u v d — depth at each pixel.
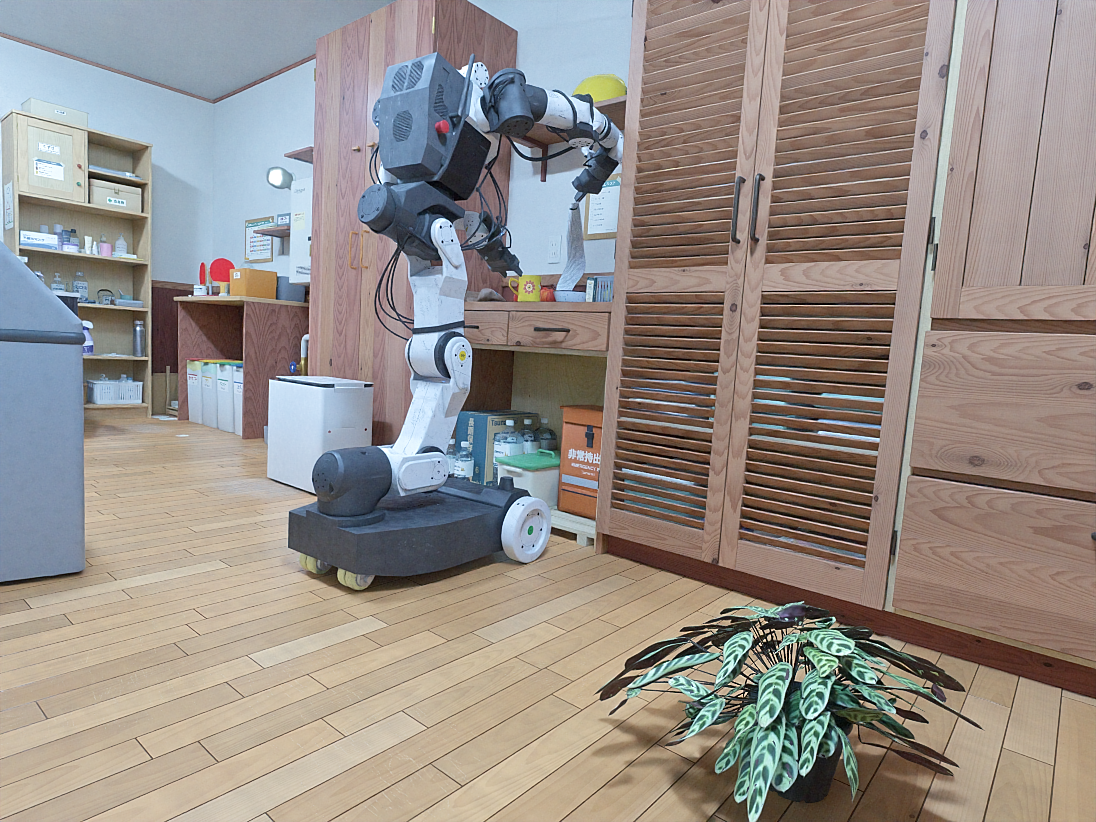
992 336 1.404
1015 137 1.368
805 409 1.666
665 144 1.906
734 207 1.723
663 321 1.931
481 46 2.826
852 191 1.583
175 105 4.798
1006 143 1.379
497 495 2.005
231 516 2.305
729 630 1.122
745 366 1.763
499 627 1.531
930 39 1.455
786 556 1.711
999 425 1.402
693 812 0.947
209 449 3.556
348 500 1.695
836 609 1.691
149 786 0.930
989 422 1.414
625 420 2.020
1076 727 1.243
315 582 1.738
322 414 2.615
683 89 1.851
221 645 1.360
